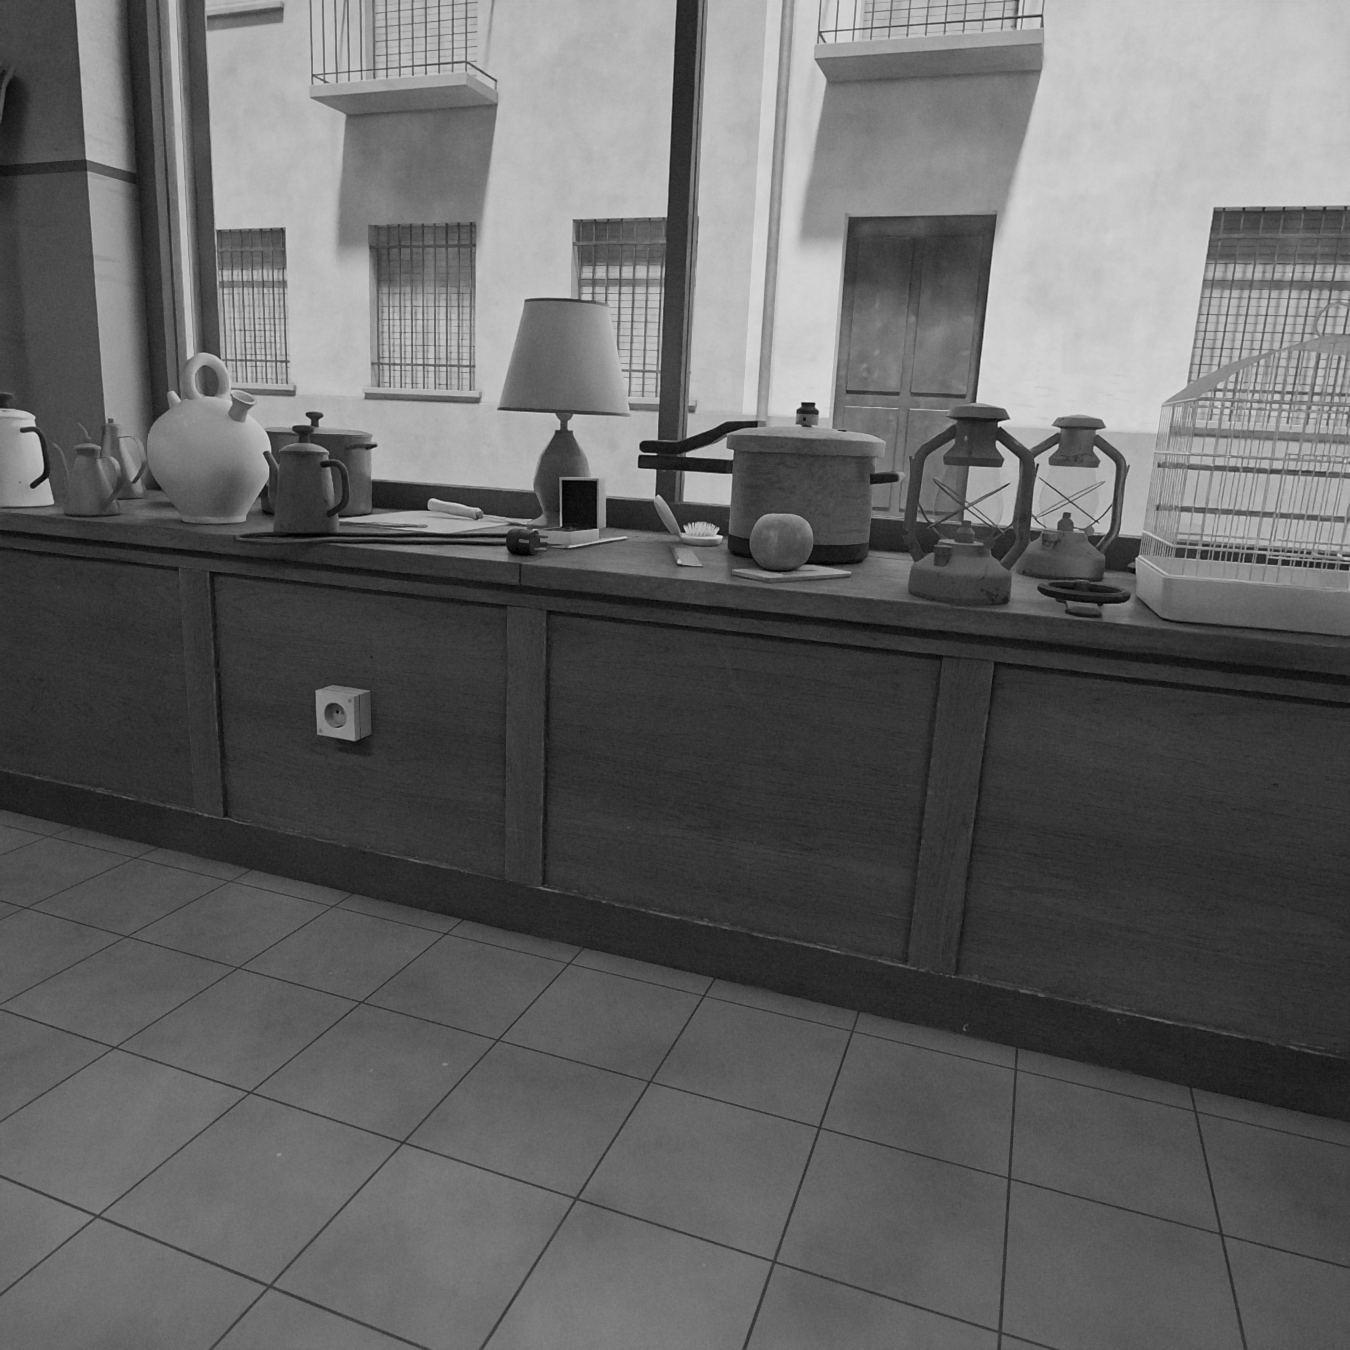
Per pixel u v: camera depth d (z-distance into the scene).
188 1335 0.820
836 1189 1.018
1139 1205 1.013
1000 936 1.261
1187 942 1.185
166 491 1.601
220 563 1.551
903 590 1.272
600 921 1.446
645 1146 1.067
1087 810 1.194
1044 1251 0.950
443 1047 1.218
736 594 1.257
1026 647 1.168
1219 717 1.124
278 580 1.534
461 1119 1.094
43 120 1.991
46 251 2.055
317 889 1.604
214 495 1.591
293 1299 0.860
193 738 1.645
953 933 1.269
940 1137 1.101
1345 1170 1.074
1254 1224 0.993
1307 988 1.149
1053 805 1.206
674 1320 0.859
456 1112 1.105
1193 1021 1.201
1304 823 1.116
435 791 1.514
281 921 1.498
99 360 2.065
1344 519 1.167
